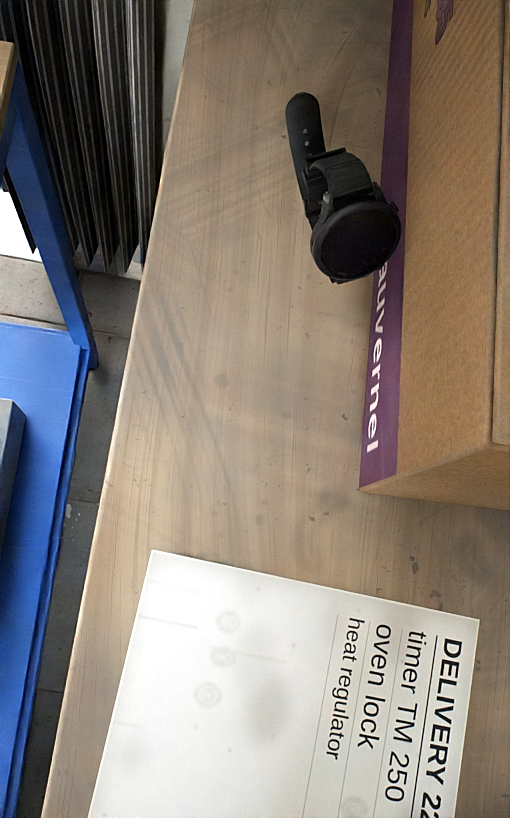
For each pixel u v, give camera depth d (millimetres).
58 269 810
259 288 398
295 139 399
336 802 349
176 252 395
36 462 1049
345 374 396
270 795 345
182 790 339
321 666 361
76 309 936
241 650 356
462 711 367
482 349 248
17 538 1023
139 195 824
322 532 376
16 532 1025
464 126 294
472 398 251
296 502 377
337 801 349
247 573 364
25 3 614
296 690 356
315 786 349
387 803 352
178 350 384
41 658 1032
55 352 1086
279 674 357
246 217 406
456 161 298
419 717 363
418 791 356
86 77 673
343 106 431
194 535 365
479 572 385
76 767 335
